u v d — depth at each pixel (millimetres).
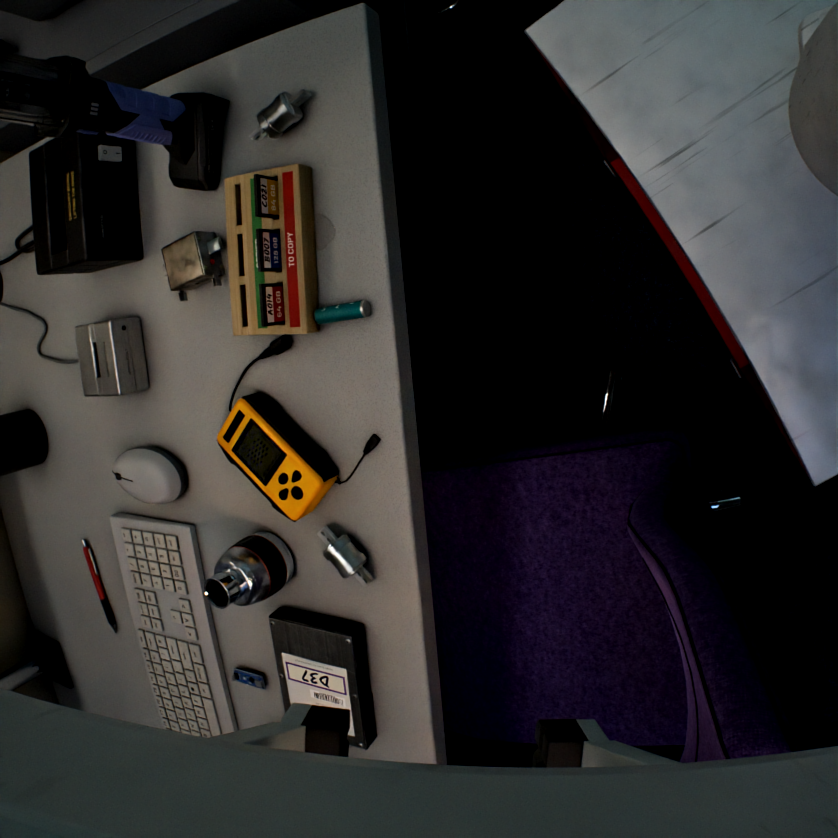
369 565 558
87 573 767
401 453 522
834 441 413
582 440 750
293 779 84
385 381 516
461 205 1208
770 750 242
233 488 612
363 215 496
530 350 1207
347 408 536
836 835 61
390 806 78
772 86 384
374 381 520
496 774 90
